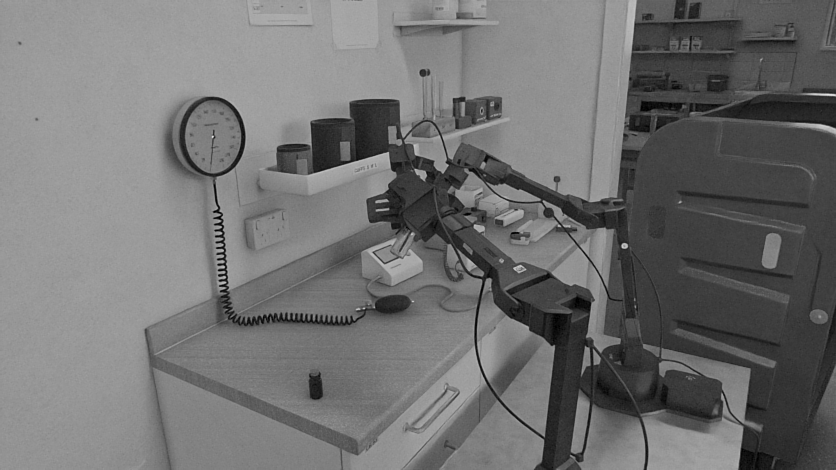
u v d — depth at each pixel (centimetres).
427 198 92.9
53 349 106.9
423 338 128.1
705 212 189.6
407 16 183.6
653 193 199.0
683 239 196.2
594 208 123.3
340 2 157.0
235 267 140.7
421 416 118.7
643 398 129.7
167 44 116.4
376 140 149.7
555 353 78.2
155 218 120.3
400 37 182.9
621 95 194.0
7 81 93.9
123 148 112.1
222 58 128.0
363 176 141.7
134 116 112.9
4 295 98.5
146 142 115.9
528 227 194.4
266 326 134.7
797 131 169.0
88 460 116.3
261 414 108.6
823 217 170.1
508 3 203.1
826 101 247.2
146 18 111.8
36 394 105.6
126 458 123.6
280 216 146.0
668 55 684.9
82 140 105.3
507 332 153.0
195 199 127.9
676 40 661.7
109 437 119.4
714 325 196.6
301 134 152.5
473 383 139.0
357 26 164.4
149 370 124.9
